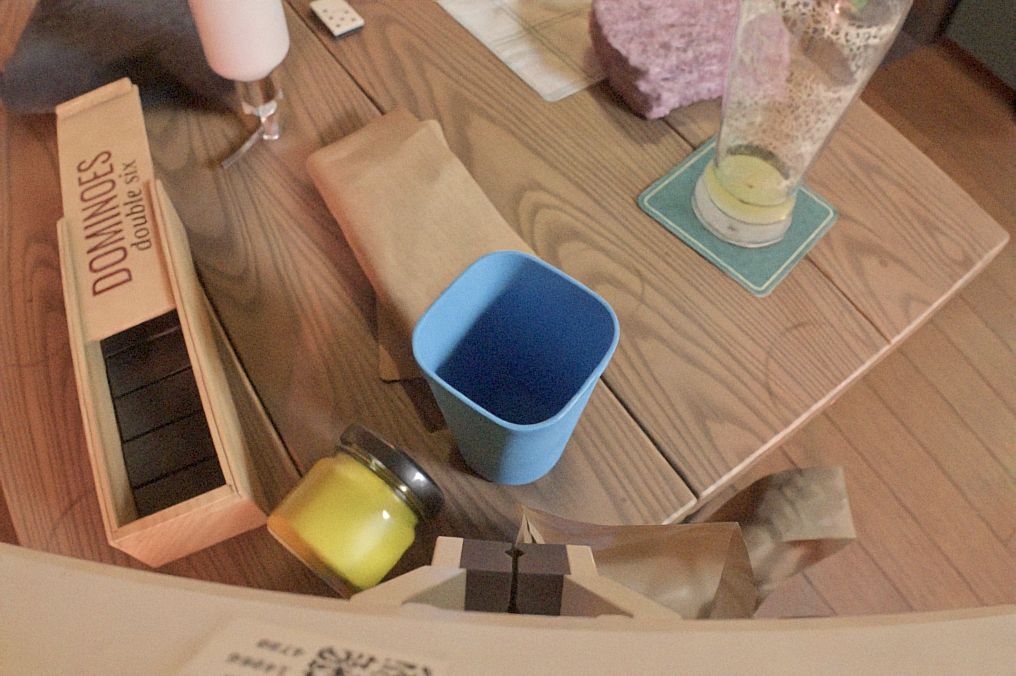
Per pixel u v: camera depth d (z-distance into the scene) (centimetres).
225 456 29.2
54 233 41.2
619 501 33.0
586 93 47.1
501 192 42.5
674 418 35.1
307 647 7.8
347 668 7.5
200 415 32.8
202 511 28.2
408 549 31.8
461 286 27.5
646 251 40.3
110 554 31.1
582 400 26.8
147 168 38.1
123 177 37.8
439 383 25.0
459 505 32.9
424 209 38.9
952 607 121.3
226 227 41.2
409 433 34.7
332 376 36.2
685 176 43.1
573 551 13.6
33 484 32.7
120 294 33.7
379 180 39.6
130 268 34.5
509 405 35.2
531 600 12.6
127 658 7.0
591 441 34.5
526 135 44.9
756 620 9.3
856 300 38.8
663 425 34.9
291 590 30.7
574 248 40.4
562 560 13.1
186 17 47.2
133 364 34.1
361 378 36.2
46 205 42.4
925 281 39.5
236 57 37.3
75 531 31.6
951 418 142.4
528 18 51.3
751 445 34.4
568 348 30.3
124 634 7.5
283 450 34.2
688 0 47.4
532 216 41.5
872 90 197.4
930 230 41.6
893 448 139.2
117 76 45.1
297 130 45.3
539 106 46.3
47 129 46.2
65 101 45.1
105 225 36.0
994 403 144.1
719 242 40.5
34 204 42.5
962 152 185.3
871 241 41.0
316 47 49.8
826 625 8.9
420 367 25.3
